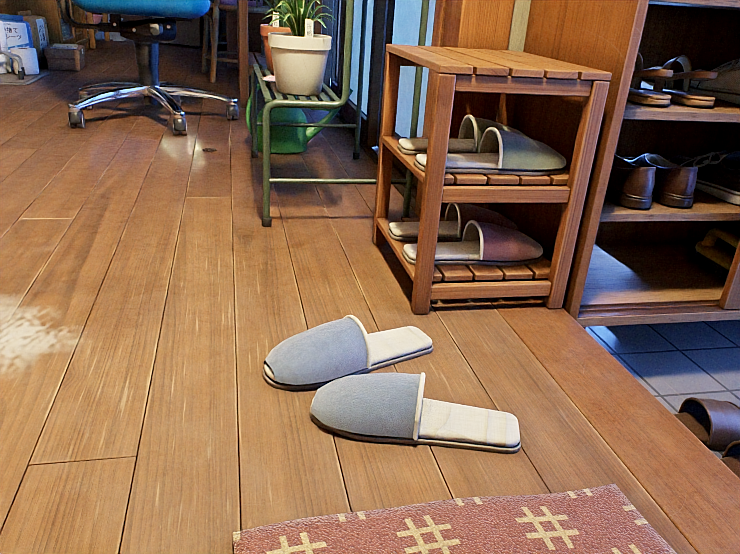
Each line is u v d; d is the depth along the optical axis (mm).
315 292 1170
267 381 890
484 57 1109
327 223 1520
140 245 1320
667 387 1314
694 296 1326
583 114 1035
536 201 1074
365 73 2350
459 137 1249
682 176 1212
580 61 1127
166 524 651
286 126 2032
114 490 689
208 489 699
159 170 1842
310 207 1622
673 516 708
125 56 4371
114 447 751
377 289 1200
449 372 950
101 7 2097
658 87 1263
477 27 1308
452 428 797
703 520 705
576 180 1068
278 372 876
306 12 1383
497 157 1117
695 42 1414
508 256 1168
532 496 706
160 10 2146
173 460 738
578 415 872
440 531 651
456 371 954
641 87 1314
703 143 1527
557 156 1095
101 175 1759
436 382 923
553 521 672
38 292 1098
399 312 1119
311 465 745
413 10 1858
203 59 3828
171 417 810
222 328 1026
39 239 1314
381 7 2061
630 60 1002
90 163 1862
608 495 716
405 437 783
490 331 1077
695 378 1353
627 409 892
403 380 804
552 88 996
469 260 1171
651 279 1395
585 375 967
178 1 2136
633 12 977
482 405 878
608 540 655
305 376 871
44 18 3665
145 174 1796
